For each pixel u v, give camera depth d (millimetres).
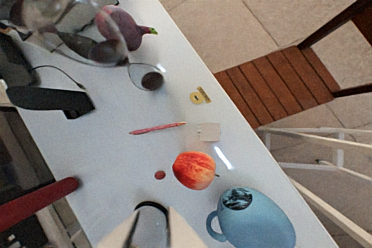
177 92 224
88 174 279
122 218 265
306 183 832
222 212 164
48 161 305
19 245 585
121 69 246
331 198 806
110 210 271
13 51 280
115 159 261
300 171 836
